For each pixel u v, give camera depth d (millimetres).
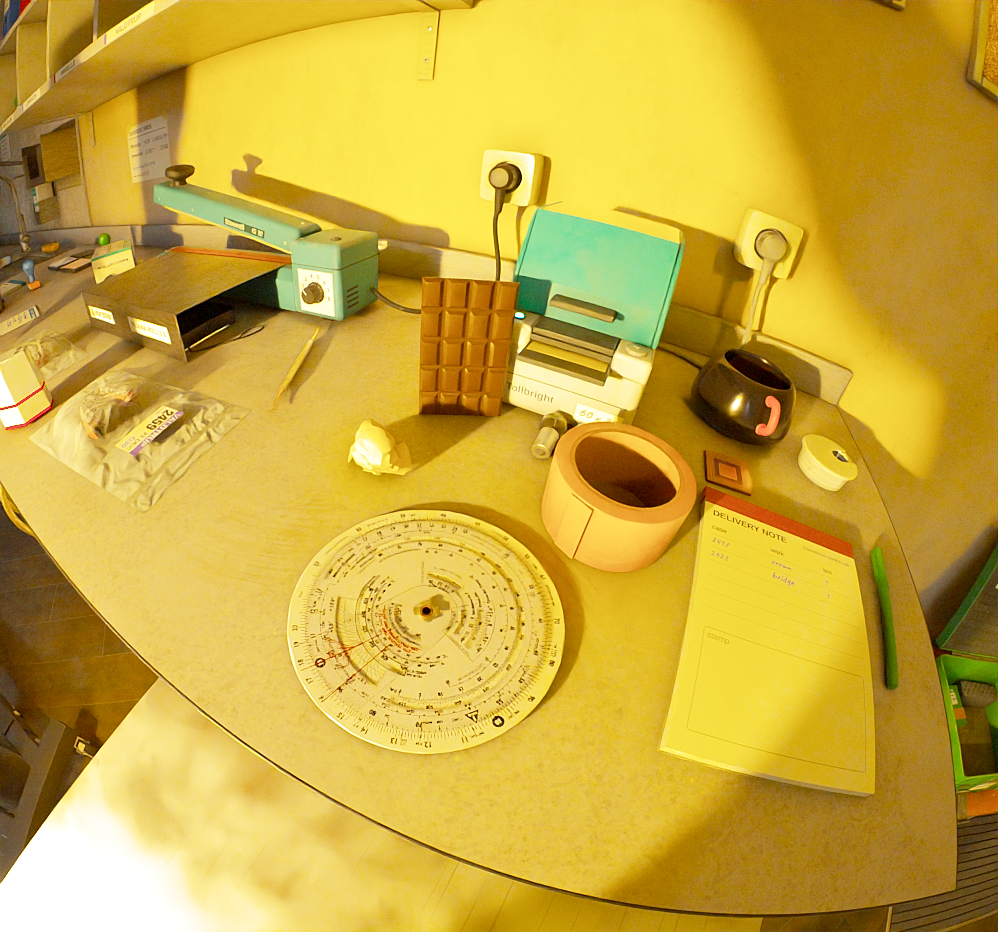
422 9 383
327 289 458
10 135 793
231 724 160
